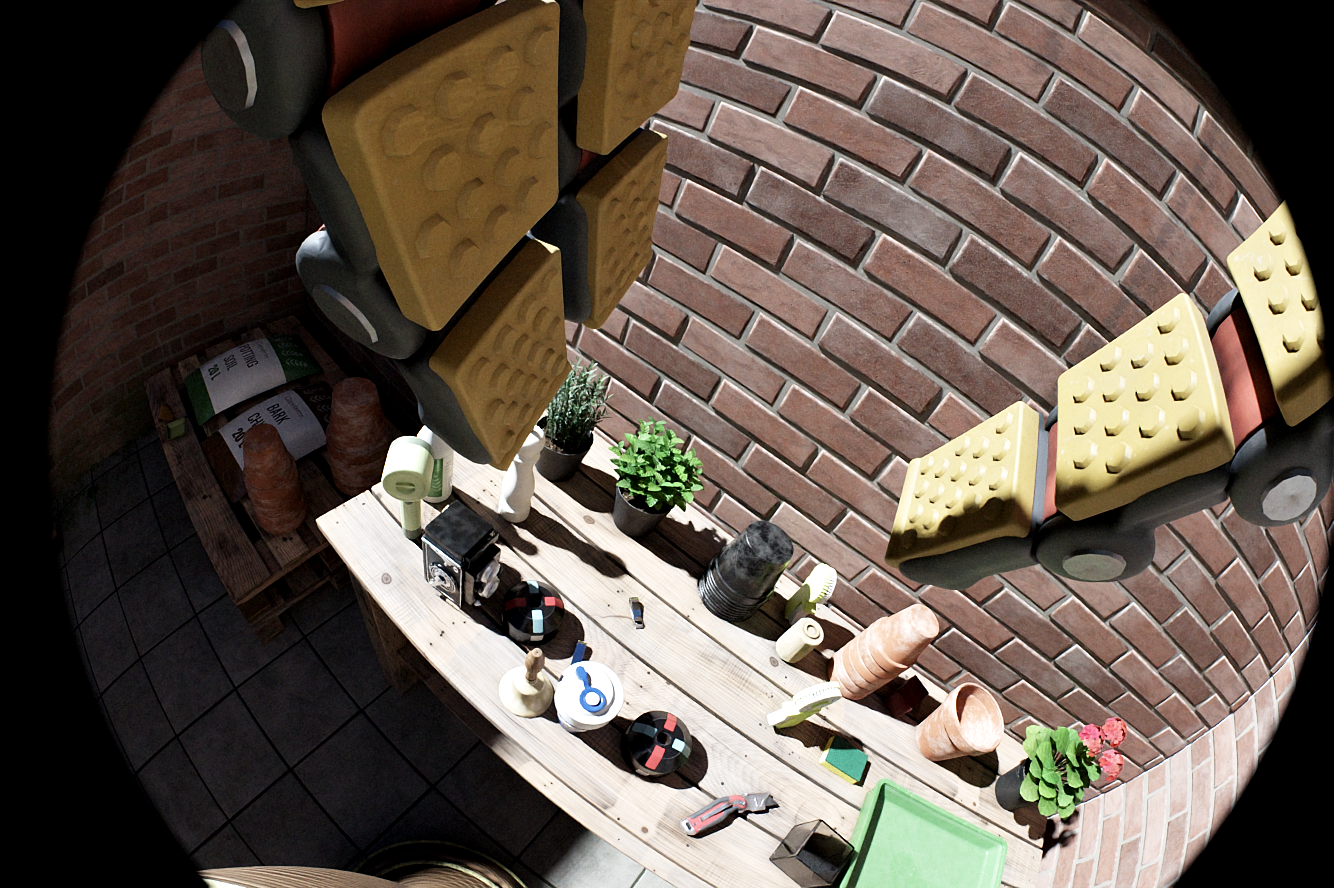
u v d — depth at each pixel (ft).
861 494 2.894
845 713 2.747
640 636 2.675
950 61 1.633
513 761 3.200
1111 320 1.773
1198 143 1.091
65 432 2.459
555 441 3.121
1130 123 1.298
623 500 2.961
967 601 2.800
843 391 2.685
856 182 2.151
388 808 3.176
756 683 2.709
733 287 2.743
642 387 3.381
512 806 3.694
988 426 0.193
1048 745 2.341
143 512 3.523
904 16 1.615
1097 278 1.736
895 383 2.507
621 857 3.682
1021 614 2.628
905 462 2.670
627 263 0.233
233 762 2.624
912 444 2.597
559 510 3.094
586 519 3.128
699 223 2.659
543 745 2.033
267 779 2.733
